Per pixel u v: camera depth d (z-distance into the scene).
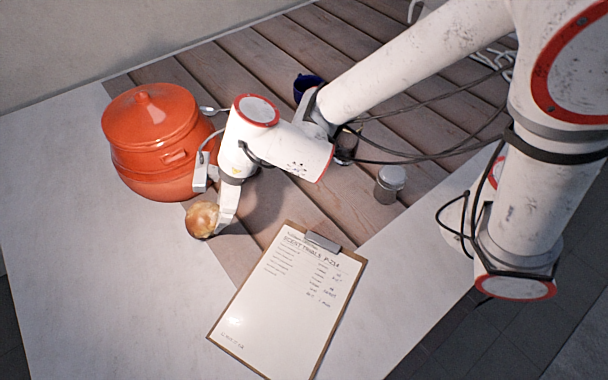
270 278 0.691
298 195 0.827
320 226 0.772
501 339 1.409
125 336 0.629
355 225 0.773
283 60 1.196
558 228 0.412
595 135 0.275
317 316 0.643
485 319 1.459
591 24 0.210
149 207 0.810
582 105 0.255
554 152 0.316
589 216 1.779
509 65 0.390
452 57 0.413
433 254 0.727
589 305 1.492
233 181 0.604
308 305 0.656
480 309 1.486
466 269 0.705
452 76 1.127
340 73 1.144
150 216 0.794
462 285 0.684
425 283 0.687
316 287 0.678
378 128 0.973
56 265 0.719
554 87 0.250
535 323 1.447
